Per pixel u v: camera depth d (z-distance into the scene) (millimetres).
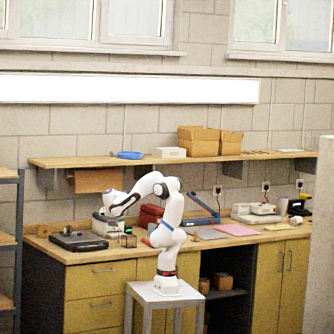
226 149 6360
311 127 7136
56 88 5716
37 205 5802
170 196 5183
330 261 3100
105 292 5394
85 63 5844
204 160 6188
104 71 5935
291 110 6986
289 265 6264
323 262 3124
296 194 7131
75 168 5933
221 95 6494
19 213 5196
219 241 5888
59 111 5812
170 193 5179
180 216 5212
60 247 5474
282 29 6914
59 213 5903
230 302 6313
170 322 5711
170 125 6333
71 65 5786
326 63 7148
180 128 6250
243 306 6184
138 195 5306
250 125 6762
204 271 6585
